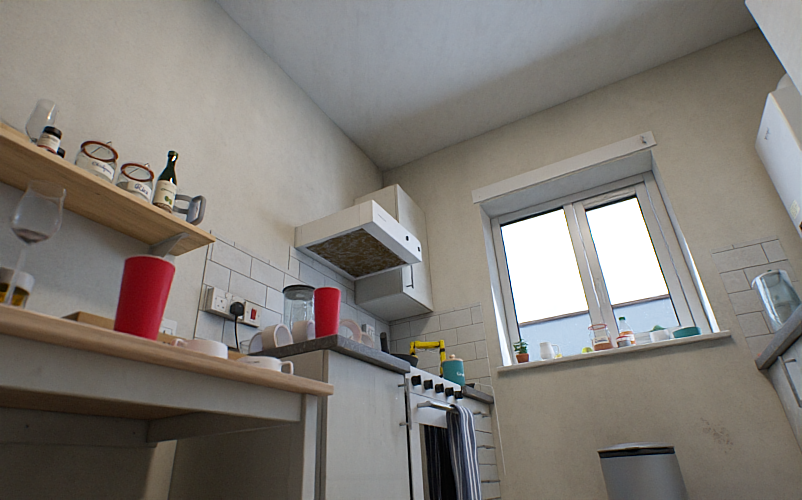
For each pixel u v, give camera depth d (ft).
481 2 7.328
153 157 5.310
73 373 2.151
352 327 4.838
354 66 8.329
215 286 5.614
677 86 8.309
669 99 8.291
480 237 9.160
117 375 2.329
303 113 8.571
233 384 2.967
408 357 5.774
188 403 2.644
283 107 8.018
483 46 8.079
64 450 3.780
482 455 6.931
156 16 5.915
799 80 5.079
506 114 9.626
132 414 4.018
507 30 7.812
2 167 3.697
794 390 4.830
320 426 3.887
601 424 6.900
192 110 6.054
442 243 9.557
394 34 7.774
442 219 9.789
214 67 6.666
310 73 8.421
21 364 1.980
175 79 5.927
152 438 4.242
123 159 4.956
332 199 8.708
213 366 2.696
